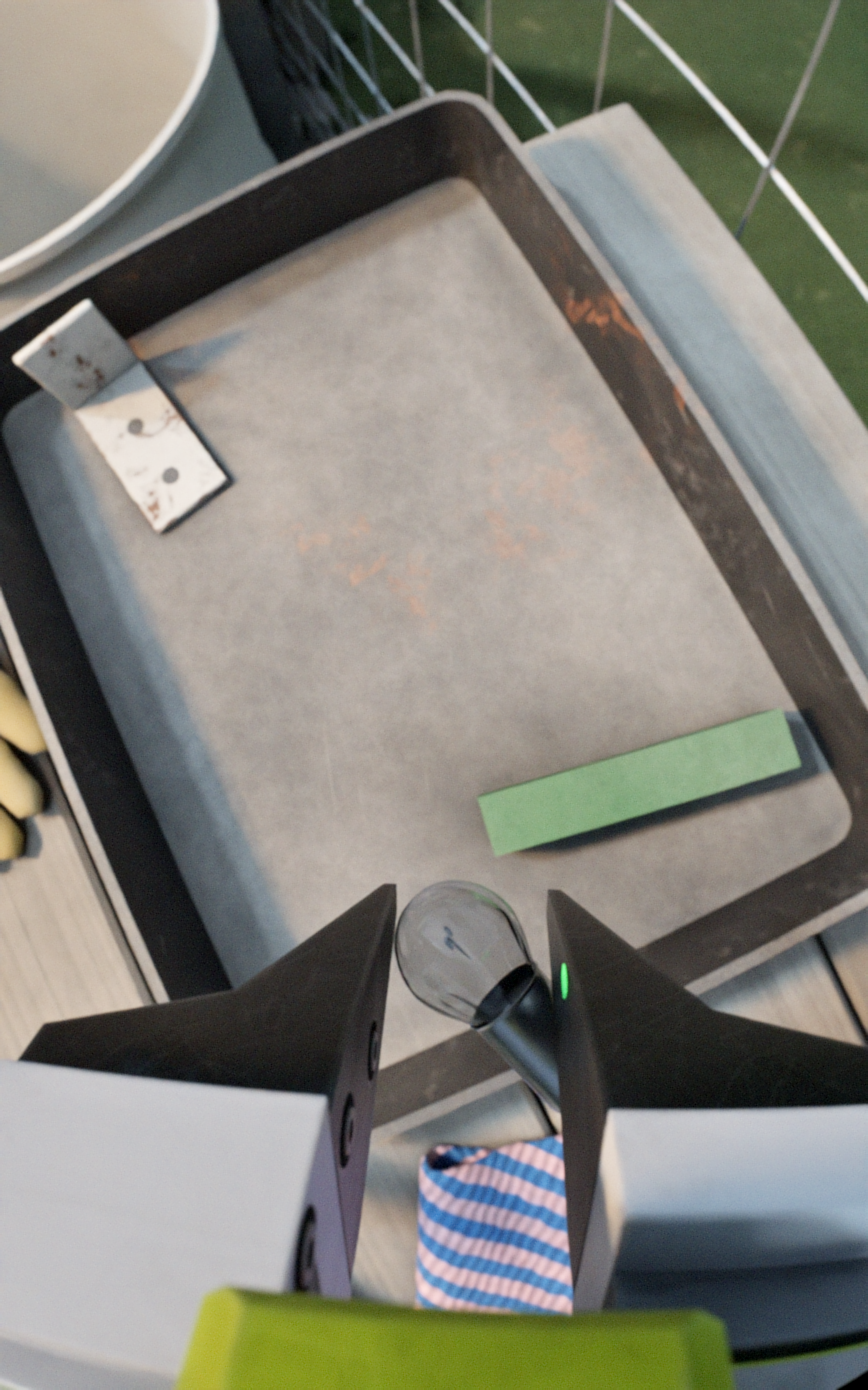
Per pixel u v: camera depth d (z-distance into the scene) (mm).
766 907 278
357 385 344
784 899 277
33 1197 58
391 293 348
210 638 337
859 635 311
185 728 333
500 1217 288
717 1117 65
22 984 331
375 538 334
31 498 354
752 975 299
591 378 331
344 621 331
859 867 269
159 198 560
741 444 326
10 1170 60
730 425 328
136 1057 77
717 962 259
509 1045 115
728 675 311
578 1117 85
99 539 349
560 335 336
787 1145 62
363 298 349
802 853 298
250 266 350
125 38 703
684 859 304
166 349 357
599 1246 67
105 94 788
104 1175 60
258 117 1092
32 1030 328
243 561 339
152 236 314
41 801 332
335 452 341
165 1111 67
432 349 342
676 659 314
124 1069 75
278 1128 66
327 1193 69
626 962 100
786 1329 53
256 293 355
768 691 308
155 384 350
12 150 808
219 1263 53
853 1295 55
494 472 332
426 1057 296
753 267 335
